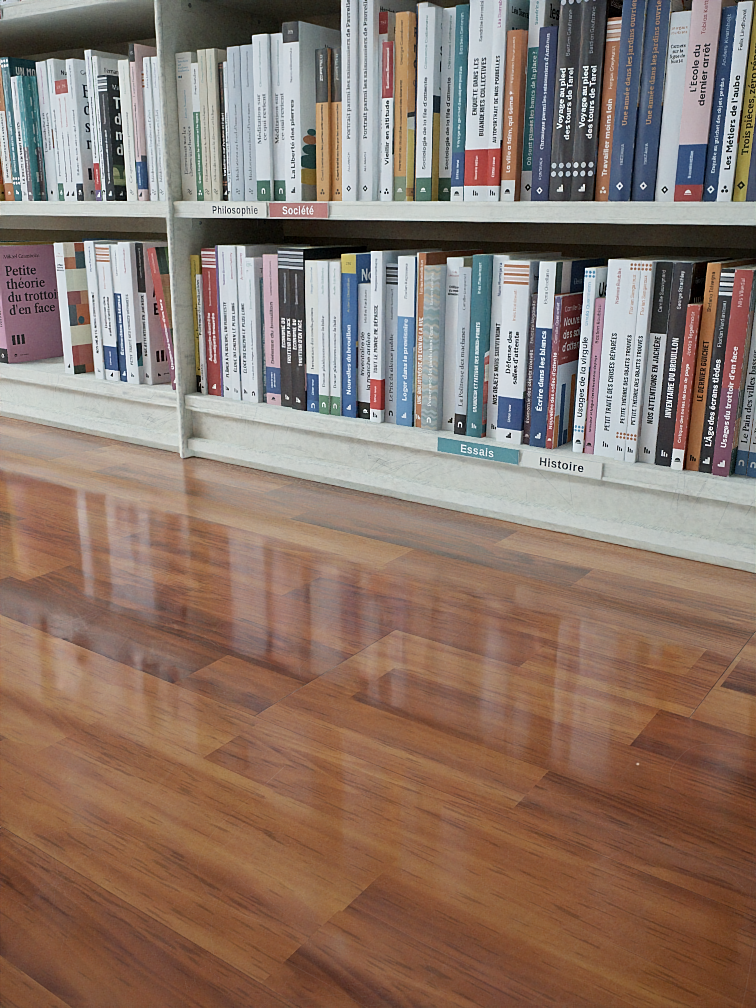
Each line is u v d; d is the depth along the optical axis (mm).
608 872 554
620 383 1050
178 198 1362
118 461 1446
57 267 1561
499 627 879
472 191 1104
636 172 988
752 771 655
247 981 474
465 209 1094
